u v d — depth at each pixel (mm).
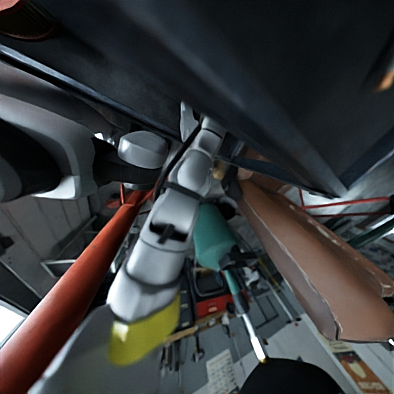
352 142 95
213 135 118
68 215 657
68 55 189
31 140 93
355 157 110
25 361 134
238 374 1227
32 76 164
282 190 685
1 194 81
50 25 166
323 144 87
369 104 76
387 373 1334
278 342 1644
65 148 105
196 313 1236
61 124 110
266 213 369
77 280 216
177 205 93
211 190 1099
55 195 126
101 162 149
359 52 55
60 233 629
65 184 123
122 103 243
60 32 174
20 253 451
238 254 503
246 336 1561
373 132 95
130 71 218
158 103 259
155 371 59
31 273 515
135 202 529
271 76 52
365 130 90
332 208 2318
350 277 199
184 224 94
